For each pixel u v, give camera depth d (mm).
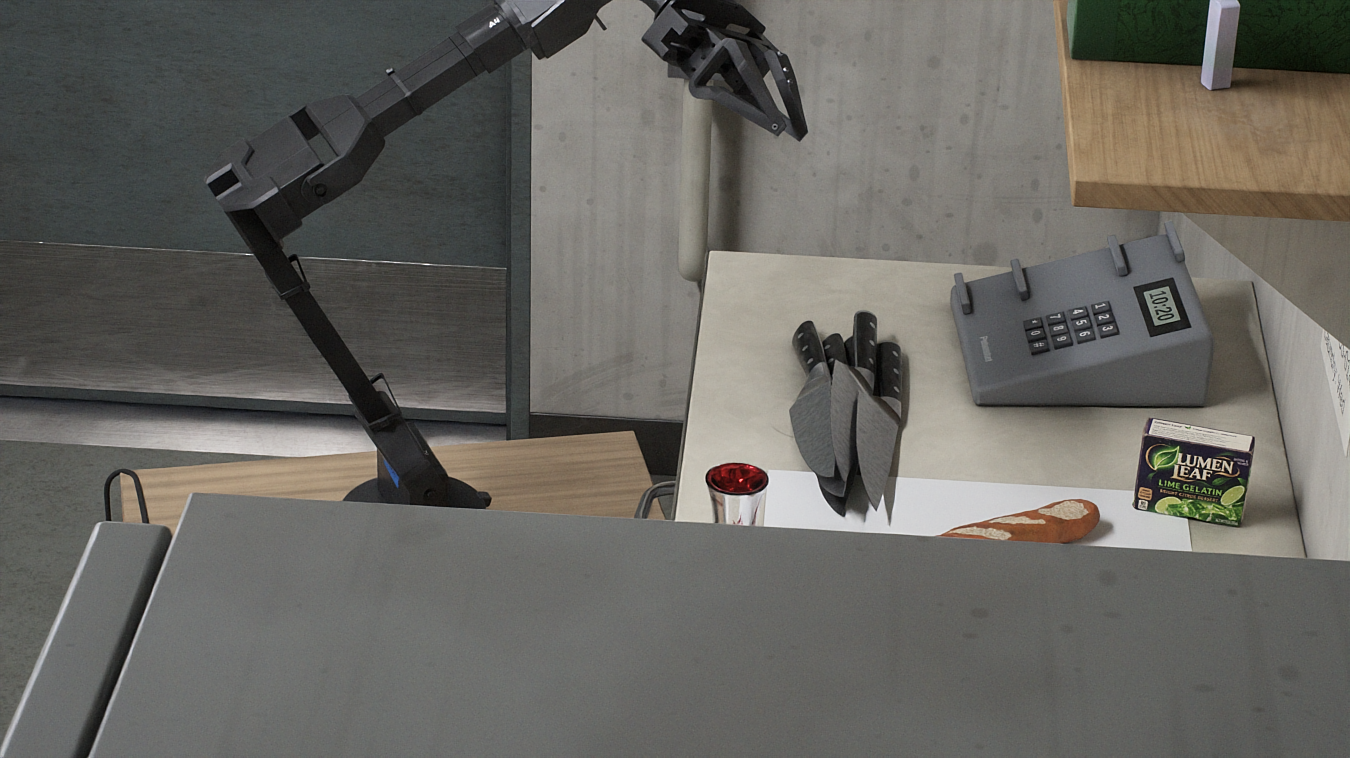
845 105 3708
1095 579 534
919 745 492
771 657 511
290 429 4033
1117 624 523
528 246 3826
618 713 496
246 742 487
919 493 2547
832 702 501
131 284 3974
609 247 3820
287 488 2829
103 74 3834
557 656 510
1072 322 2708
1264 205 1970
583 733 492
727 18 2442
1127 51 2124
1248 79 2110
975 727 496
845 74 3688
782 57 2443
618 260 3828
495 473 2863
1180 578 535
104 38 3810
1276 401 2702
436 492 2593
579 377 3912
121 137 3875
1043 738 494
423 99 2448
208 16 3788
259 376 4029
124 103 3852
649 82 3709
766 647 514
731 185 3768
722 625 519
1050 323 2717
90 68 3831
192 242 3941
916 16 3647
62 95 3851
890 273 2880
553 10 2450
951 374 2721
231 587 524
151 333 4008
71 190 3915
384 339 3992
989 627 521
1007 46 3659
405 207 3899
